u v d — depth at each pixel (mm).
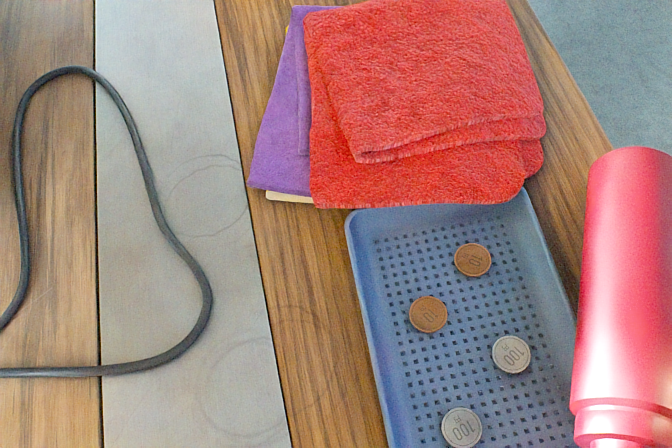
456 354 358
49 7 554
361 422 346
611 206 333
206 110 472
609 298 305
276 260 402
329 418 349
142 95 485
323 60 437
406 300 377
